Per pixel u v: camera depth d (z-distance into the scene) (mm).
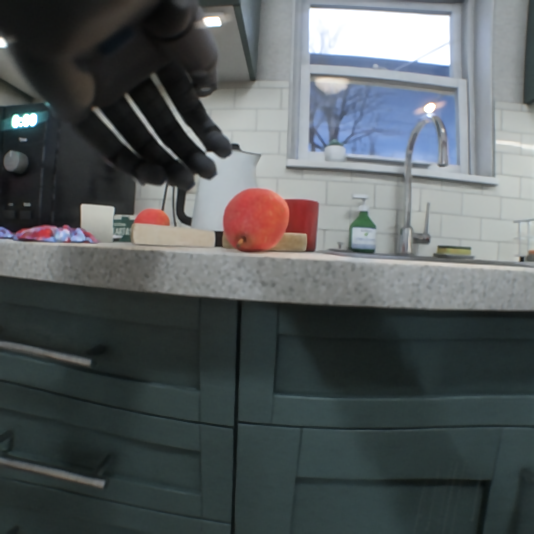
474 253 784
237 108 823
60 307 287
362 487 276
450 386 263
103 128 193
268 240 284
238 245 267
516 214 765
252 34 685
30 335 301
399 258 304
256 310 267
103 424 290
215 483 282
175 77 210
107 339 291
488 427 254
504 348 256
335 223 817
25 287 290
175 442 283
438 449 259
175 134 246
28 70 106
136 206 864
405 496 273
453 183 780
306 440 270
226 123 828
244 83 817
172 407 281
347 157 879
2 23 85
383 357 268
